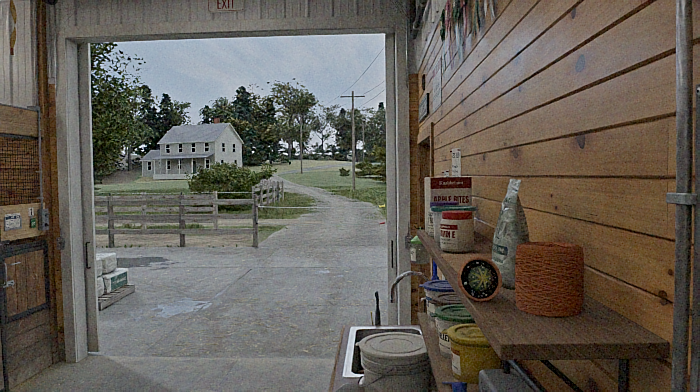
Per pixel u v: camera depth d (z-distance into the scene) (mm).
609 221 882
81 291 5161
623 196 830
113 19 4911
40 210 4790
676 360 633
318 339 5749
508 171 1563
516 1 1443
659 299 728
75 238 5072
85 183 5208
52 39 4927
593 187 947
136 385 4493
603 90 899
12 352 4433
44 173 4915
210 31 4849
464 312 1656
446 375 1484
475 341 1395
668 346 692
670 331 695
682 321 628
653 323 739
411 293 4894
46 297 4900
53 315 5004
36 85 4857
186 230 13342
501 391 980
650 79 741
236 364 5000
